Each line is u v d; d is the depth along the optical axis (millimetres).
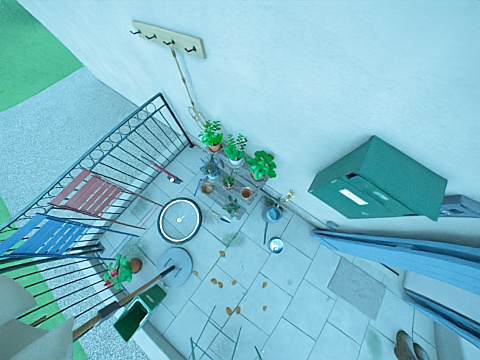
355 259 1448
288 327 1222
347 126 450
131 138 2161
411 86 263
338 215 1010
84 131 2250
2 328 353
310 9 273
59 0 940
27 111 2521
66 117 2409
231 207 1304
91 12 803
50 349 265
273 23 341
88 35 1152
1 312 279
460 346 1058
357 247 905
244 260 1481
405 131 337
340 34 277
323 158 652
